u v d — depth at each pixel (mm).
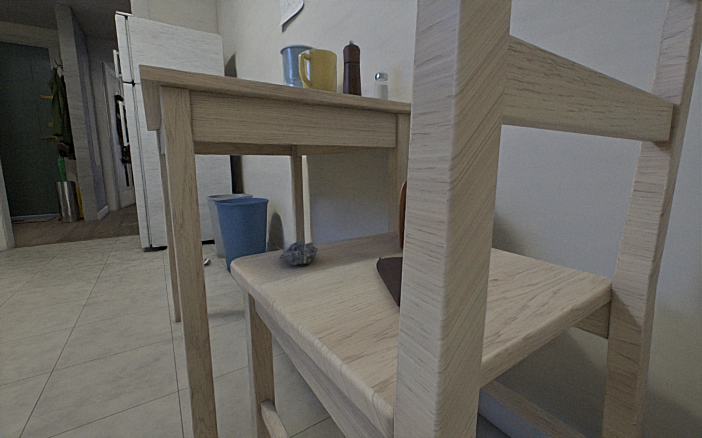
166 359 951
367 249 538
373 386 205
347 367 224
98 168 3791
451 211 131
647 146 332
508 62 146
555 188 561
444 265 136
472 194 136
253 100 578
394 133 779
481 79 128
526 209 609
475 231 141
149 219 2113
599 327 392
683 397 444
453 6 120
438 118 131
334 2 1131
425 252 144
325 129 669
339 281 390
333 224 1286
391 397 195
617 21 468
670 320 448
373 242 586
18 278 1659
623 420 372
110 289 1499
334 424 707
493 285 373
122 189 4477
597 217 511
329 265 453
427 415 153
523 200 612
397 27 867
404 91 866
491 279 393
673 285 442
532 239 604
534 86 161
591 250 523
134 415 738
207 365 577
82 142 3304
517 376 655
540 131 574
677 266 437
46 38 3669
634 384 360
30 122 3674
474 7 119
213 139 548
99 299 1387
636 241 347
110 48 4002
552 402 599
